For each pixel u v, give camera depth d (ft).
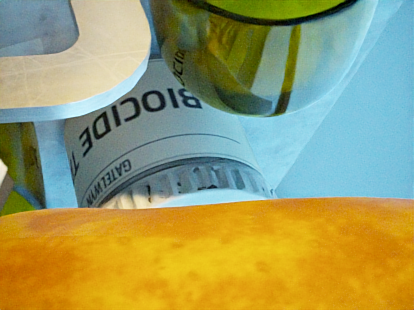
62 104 0.491
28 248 0.252
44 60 0.517
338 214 0.269
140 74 0.532
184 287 0.231
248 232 0.255
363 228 0.258
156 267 0.238
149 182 0.907
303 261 0.241
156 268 0.237
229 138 0.990
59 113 0.496
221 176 0.920
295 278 0.234
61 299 0.230
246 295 0.229
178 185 0.899
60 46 1.012
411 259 0.242
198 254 0.243
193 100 1.011
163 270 0.236
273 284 0.232
